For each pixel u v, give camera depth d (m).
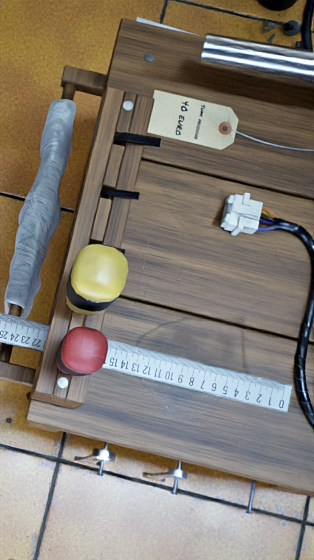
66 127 0.881
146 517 1.208
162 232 0.812
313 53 0.730
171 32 0.838
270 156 0.822
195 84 0.832
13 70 1.296
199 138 0.823
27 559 1.200
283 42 1.302
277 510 1.210
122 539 1.204
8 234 1.262
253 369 0.795
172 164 0.822
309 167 0.821
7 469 1.217
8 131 1.283
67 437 1.223
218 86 0.831
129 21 0.840
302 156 0.822
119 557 1.201
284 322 0.801
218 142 0.823
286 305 0.803
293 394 0.792
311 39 1.294
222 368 0.794
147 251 0.810
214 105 0.827
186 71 0.833
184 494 1.213
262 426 0.788
